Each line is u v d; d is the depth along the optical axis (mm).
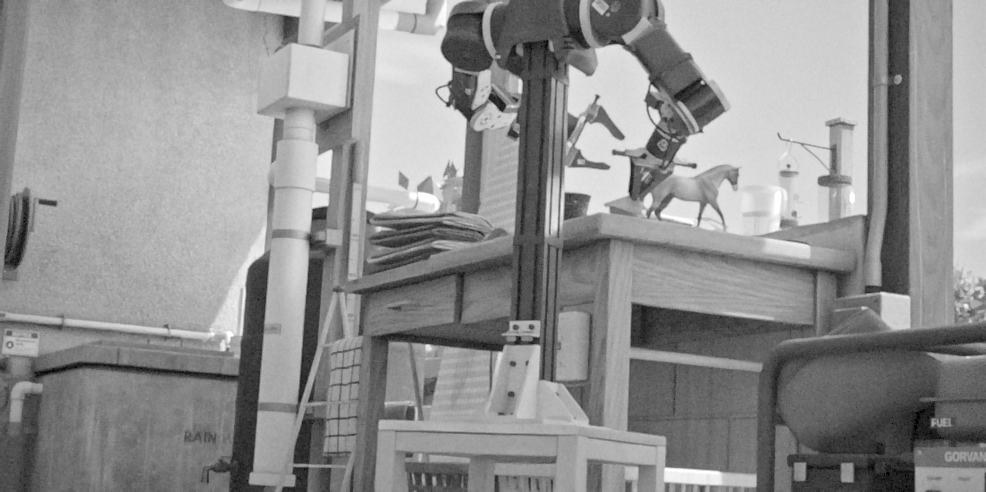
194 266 5833
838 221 2918
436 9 5495
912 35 2819
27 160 5569
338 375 3854
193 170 5884
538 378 2374
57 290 5563
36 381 5419
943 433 1930
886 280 2786
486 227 3296
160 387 4911
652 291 2655
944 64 2852
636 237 2605
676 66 2343
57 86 5659
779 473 2975
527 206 2442
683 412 3290
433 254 3263
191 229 5849
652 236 2618
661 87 2347
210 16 6002
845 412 2107
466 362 3999
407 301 3251
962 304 15109
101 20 5776
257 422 4139
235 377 5060
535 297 2414
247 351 4581
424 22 5459
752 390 3085
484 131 4374
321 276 4479
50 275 5557
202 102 5938
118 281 5679
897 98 2823
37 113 5611
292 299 4166
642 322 3358
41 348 5505
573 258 2738
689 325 3195
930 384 2035
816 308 2828
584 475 2171
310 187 4239
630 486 3436
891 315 2694
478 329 3335
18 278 5500
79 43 5723
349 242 4255
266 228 6000
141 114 5807
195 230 5857
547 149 2441
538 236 2419
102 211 5683
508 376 2397
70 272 5596
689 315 3200
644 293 2646
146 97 5826
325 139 4398
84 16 5747
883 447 2065
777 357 2161
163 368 4916
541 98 2465
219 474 4971
